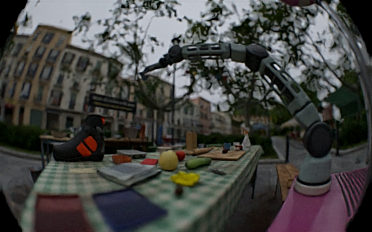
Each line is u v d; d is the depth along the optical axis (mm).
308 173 244
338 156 1261
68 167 292
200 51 526
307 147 271
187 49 549
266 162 2878
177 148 3020
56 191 125
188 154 820
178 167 533
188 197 239
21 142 1061
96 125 504
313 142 251
